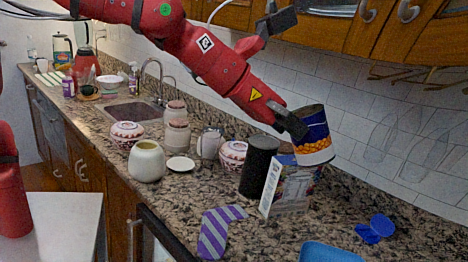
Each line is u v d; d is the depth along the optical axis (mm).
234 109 1530
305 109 678
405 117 944
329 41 744
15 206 901
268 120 607
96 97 1980
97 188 1774
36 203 1099
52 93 2045
